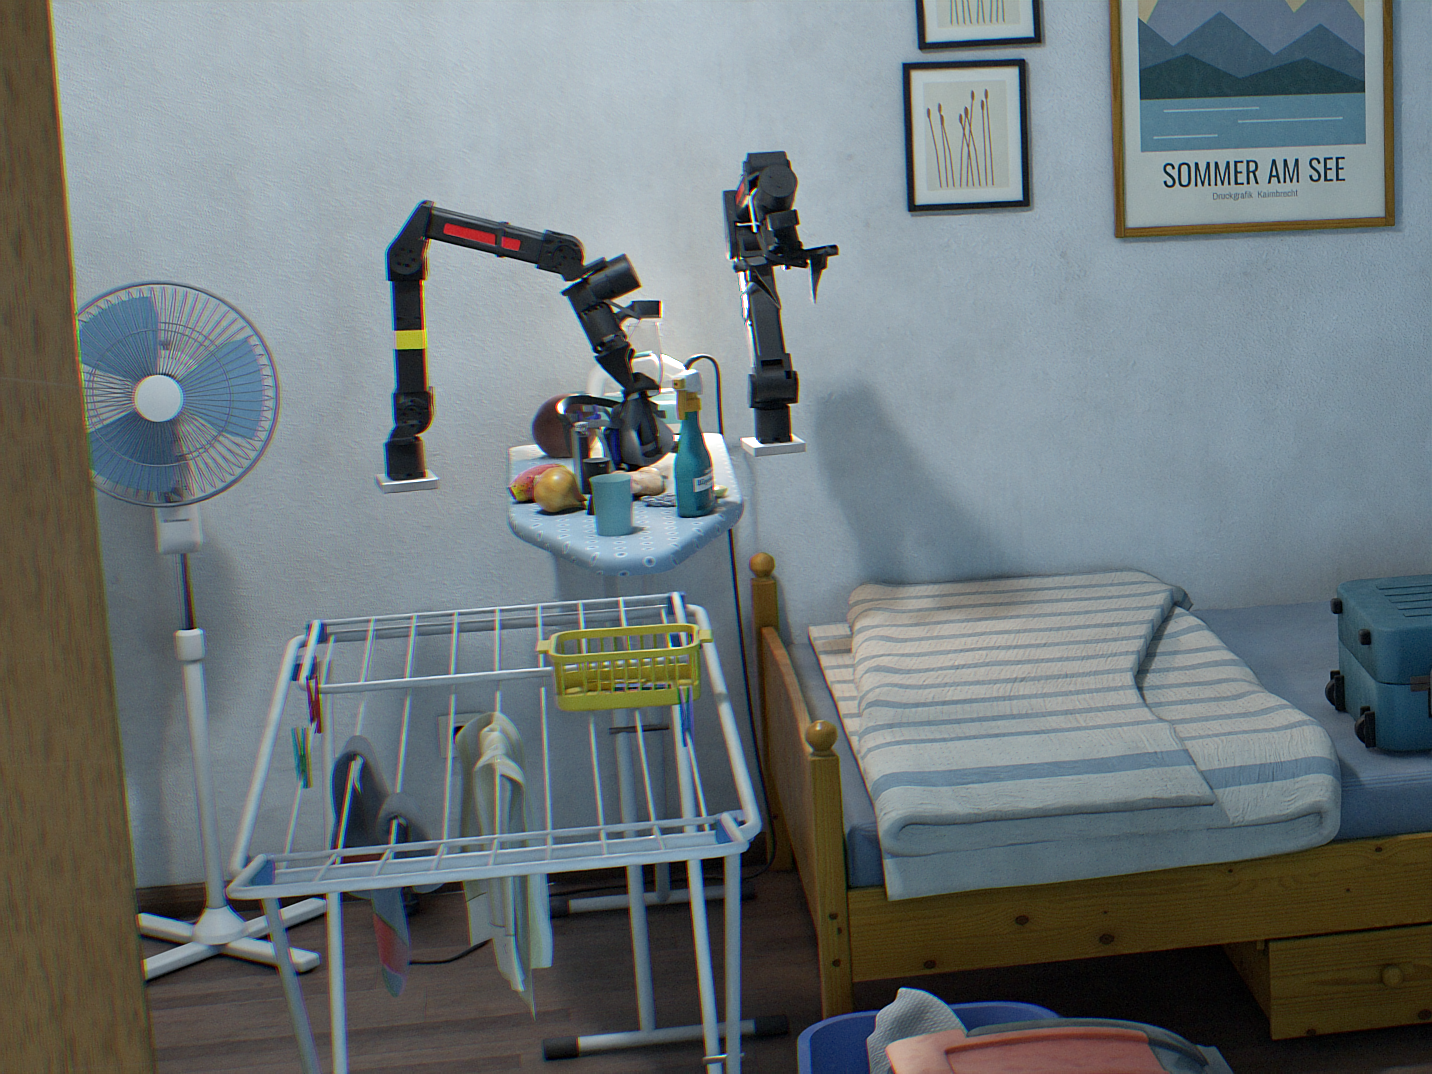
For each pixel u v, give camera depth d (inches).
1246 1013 213.59
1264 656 235.29
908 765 196.42
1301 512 252.09
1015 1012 187.60
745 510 240.92
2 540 66.67
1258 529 251.45
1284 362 249.52
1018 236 242.42
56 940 68.45
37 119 65.33
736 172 236.18
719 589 241.51
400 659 236.33
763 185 210.70
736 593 235.64
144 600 230.77
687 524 199.28
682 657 161.97
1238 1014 213.43
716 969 223.25
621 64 232.62
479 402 234.43
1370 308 250.49
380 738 237.00
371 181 229.58
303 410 231.27
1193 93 243.53
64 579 67.14
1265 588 252.48
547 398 235.64
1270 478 250.94
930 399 242.98
